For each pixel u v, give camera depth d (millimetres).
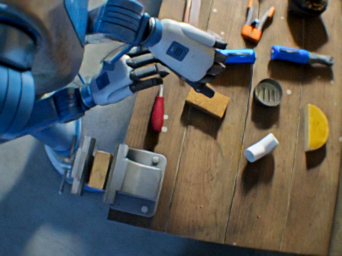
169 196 861
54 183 1719
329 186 875
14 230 1635
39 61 540
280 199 863
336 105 945
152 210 836
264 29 1010
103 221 1671
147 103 931
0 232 1627
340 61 989
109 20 589
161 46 670
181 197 862
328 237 833
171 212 850
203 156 894
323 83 964
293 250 824
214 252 1638
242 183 875
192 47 678
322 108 941
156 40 655
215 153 897
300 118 930
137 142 900
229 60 936
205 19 1013
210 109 900
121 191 758
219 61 735
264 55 983
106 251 1626
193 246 1646
